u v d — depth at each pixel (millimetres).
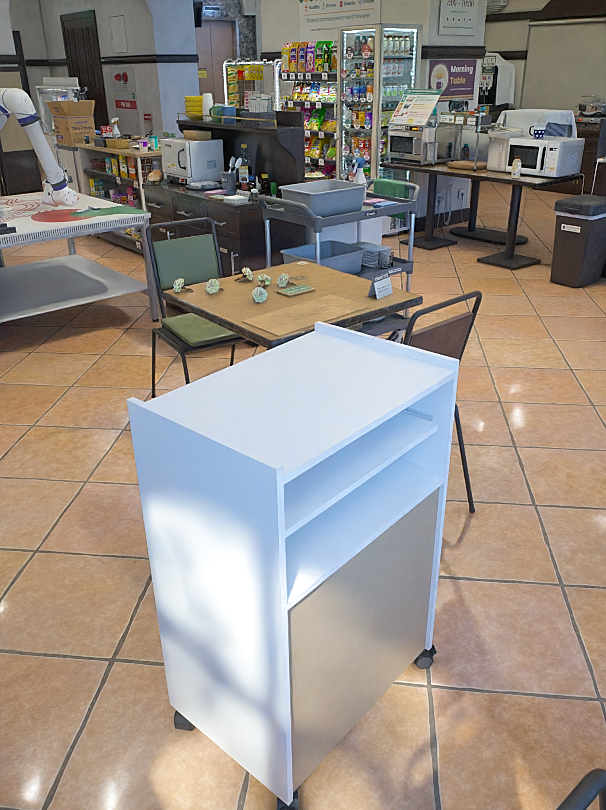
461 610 2113
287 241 4011
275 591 1240
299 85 7108
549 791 1584
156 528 1462
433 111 6103
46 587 2232
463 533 2459
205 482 1270
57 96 7558
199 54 11876
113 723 1764
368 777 1621
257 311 2496
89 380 3716
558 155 5144
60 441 3109
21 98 3717
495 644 1987
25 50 12457
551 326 4380
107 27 10682
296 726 1449
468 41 6484
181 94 10253
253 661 1382
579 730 1727
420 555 1692
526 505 2613
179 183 4448
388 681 1766
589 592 2177
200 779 1622
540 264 5741
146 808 1560
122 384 3663
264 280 2760
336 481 1367
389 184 3873
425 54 6200
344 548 1401
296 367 1547
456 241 6392
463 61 6526
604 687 1845
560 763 1647
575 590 2186
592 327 4354
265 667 1358
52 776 1634
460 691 1840
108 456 2983
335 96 6713
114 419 3298
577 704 1797
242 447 1180
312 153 7177
